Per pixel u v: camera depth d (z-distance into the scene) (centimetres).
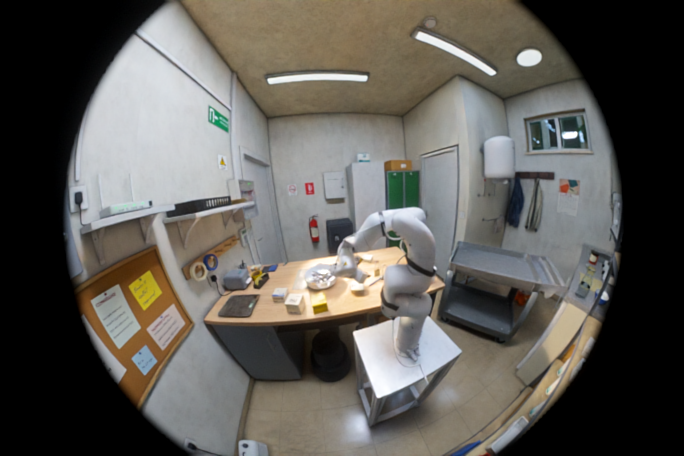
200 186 77.5
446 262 196.6
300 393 77.2
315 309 70.8
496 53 60.2
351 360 107.4
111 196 19.8
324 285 89.8
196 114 65.7
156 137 39.5
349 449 35.3
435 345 46.4
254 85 127.8
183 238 60.3
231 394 52.2
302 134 231.3
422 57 100.1
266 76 116.5
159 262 42.0
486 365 68.5
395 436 40.7
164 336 31.9
